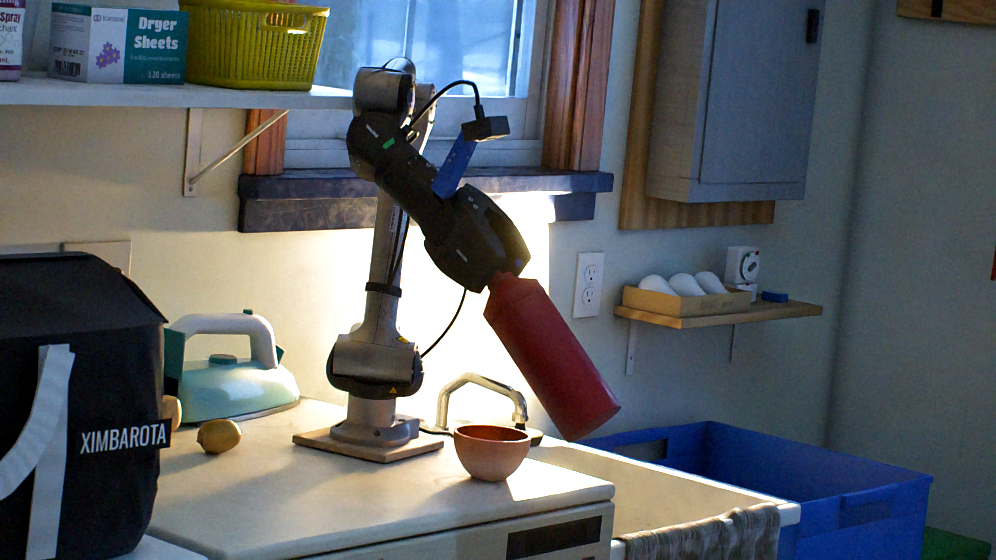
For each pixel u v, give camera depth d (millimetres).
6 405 2205
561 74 3786
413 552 2646
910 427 4422
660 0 3898
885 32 4421
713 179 3928
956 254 4337
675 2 3888
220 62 2948
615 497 3646
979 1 4259
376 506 2688
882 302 4452
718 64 3884
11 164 2944
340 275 3434
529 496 2810
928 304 4383
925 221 4380
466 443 2850
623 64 3869
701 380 4194
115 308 2353
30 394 2224
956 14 4293
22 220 2971
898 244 4422
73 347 2257
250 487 2724
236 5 2914
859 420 4500
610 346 3969
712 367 4214
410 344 2974
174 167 3153
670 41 3898
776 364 4375
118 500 2340
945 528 4380
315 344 3418
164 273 3170
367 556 2587
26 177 2965
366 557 2586
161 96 2778
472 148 2674
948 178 4342
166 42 2908
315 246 3384
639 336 4028
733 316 3975
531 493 2827
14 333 2210
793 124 4086
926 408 4396
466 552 2719
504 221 2707
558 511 2849
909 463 4427
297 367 3397
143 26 2871
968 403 4334
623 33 3855
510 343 2644
